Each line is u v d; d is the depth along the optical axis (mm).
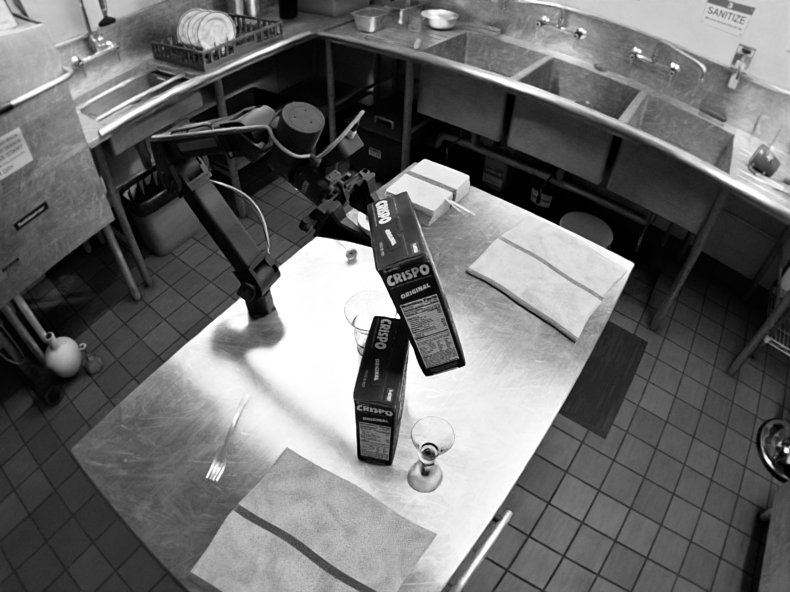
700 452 1784
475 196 1368
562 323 1067
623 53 2072
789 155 1799
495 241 1238
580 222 2429
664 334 2206
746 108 1826
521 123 2090
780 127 1768
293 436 882
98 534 1496
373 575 715
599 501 1671
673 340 2182
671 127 2058
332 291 1119
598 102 2232
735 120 1897
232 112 2777
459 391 956
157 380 945
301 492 806
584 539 1574
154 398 916
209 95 2795
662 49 1929
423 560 738
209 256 2473
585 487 1712
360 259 1189
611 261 1206
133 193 2339
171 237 2434
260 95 2816
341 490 812
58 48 1806
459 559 739
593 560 1518
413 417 916
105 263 2430
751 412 1900
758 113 1801
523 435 893
